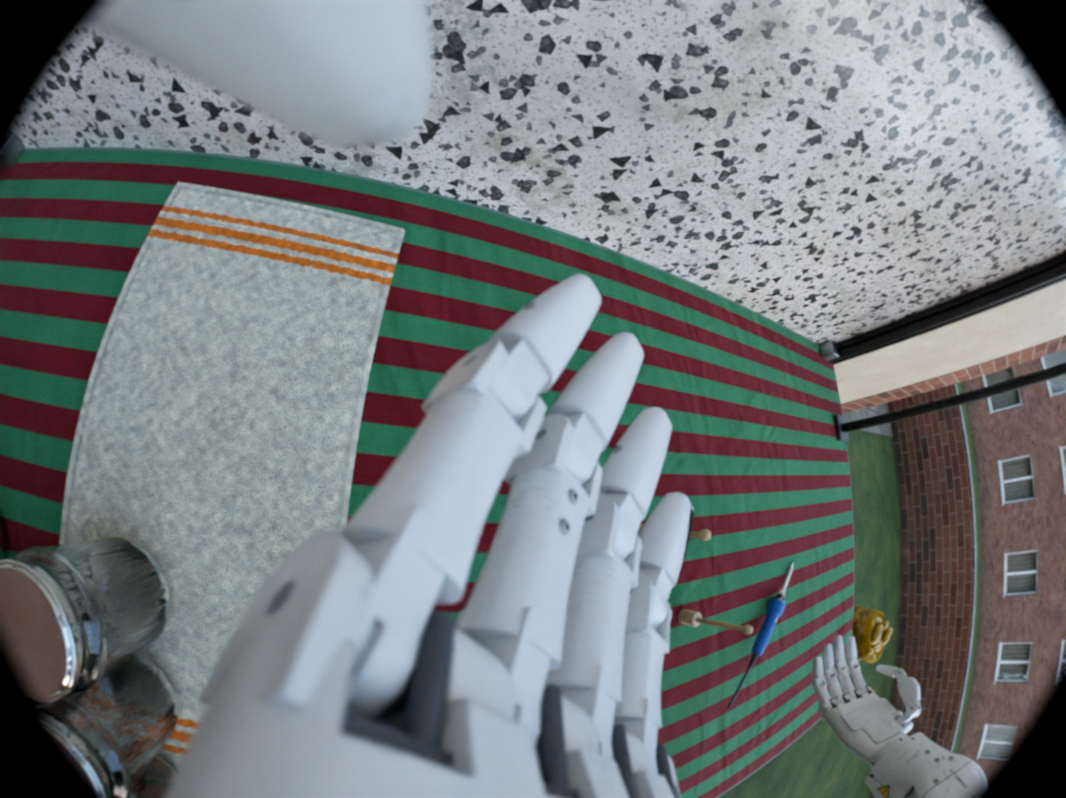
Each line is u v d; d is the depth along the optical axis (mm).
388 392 367
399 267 401
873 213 398
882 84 223
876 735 231
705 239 514
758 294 645
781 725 504
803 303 657
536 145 375
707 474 533
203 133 290
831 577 653
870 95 240
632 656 67
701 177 402
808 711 547
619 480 83
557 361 71
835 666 348
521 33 248
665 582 84
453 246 437
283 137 327
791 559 593
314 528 303
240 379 300
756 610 525
